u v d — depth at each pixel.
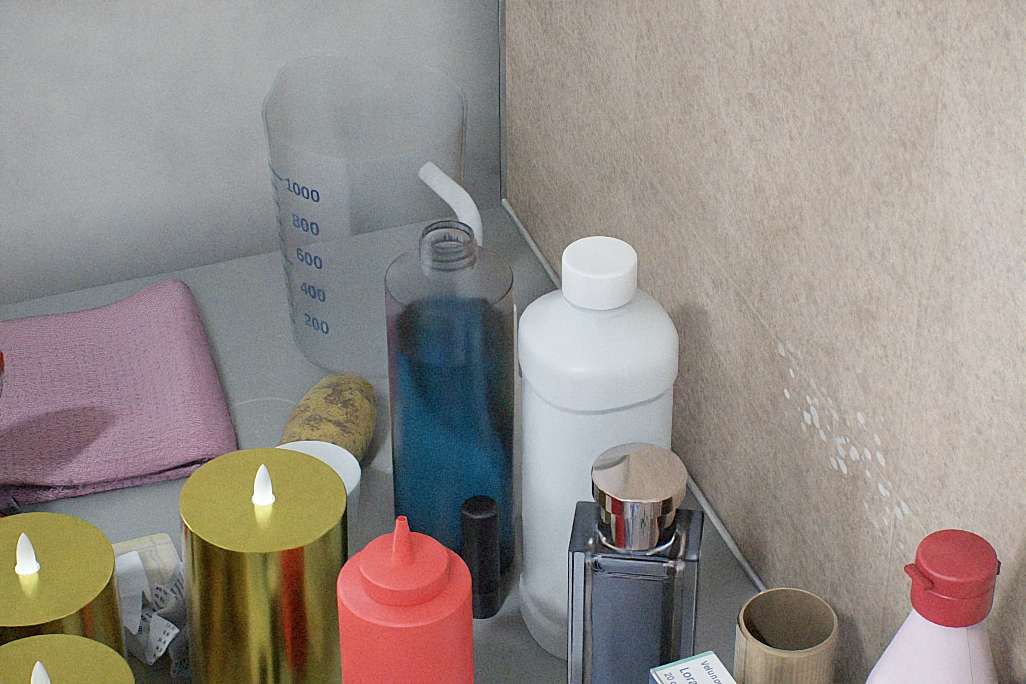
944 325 0.976
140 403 1.340
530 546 1.174
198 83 1.435
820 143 1.054
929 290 0.982
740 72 1.123
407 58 1.475
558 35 1.361
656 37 1.216
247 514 1.083
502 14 1.481
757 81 1.106
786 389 1.148
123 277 1.492
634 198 1.296
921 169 0.967
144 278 1.459
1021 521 0.947
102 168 1.444
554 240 1.446
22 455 1.304
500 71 1.503
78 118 1.420
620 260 1.086
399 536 0.983
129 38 1.403
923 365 1.001
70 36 1.389
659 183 1.255
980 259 0.934
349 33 1.451
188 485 1.099
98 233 1.468
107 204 1.459
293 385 1.372
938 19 0.927
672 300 1.273
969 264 0.944
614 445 1.111
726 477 1.250
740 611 1.079
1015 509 0.949
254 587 1.074
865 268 1.036
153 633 1.178
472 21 1.476
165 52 1.416
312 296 1.350
